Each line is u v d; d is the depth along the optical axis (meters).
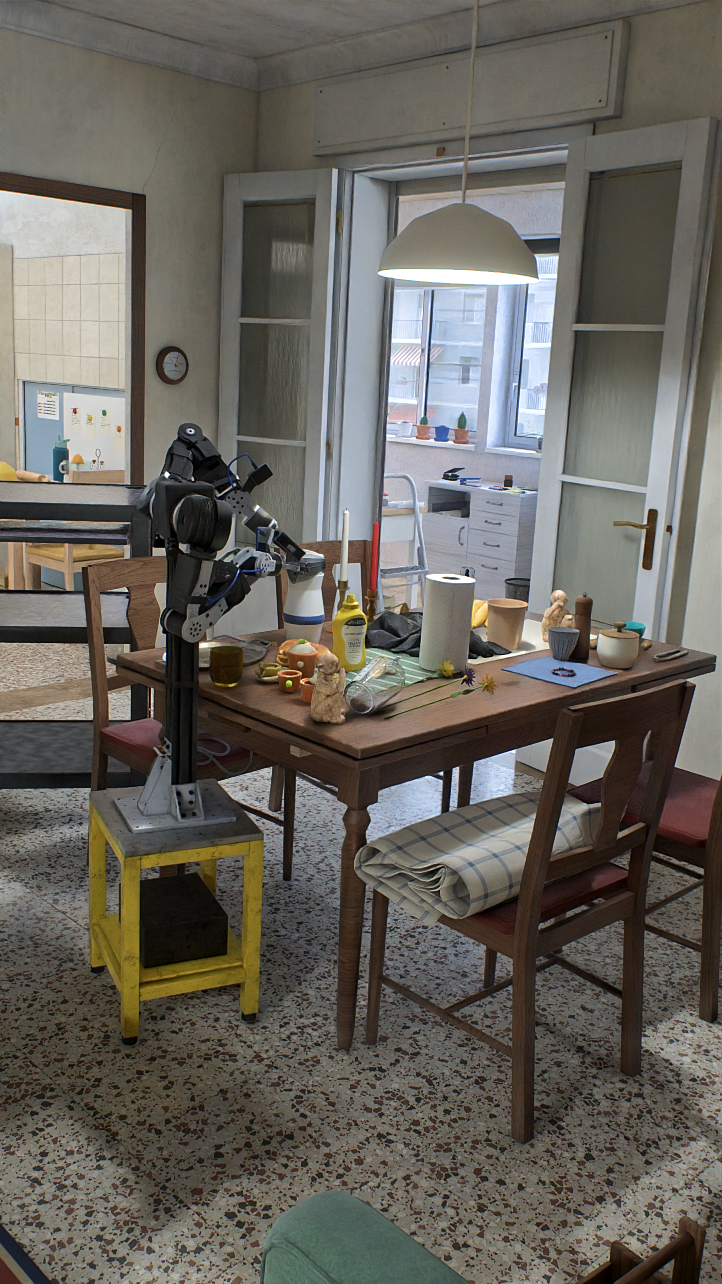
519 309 7.637
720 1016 2.840
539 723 2.892
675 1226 2.129
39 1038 2.606
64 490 3.816
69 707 5.010
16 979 2.843
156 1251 2.007
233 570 2.482
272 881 3.447
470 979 2.952
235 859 3.584
